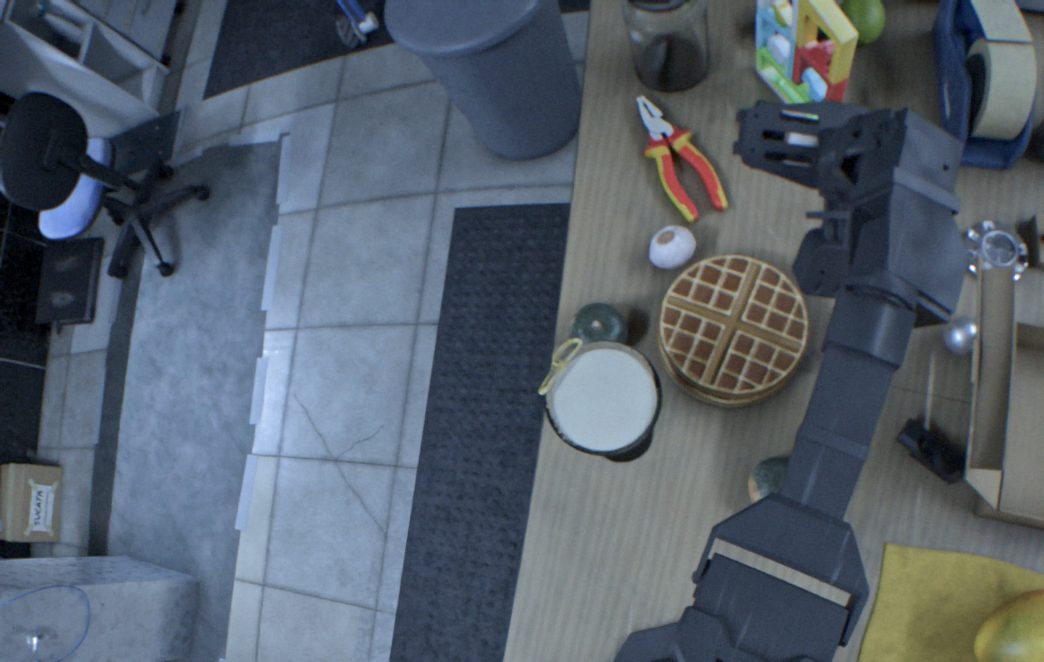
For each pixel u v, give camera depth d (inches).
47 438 103.93
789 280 21.61
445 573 70.88
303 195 71.84
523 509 65.48
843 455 11.39
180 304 84.30
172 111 80.42
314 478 77.46
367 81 64.57
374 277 69.21
